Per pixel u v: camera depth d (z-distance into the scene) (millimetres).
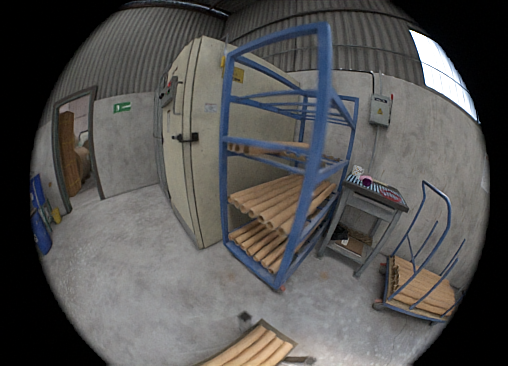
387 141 932
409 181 843
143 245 1039
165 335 402
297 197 960
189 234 1262
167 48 1319
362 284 853
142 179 2115
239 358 318
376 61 657
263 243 982
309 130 1506
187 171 857
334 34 774
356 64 838
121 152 1619
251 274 1015
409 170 823
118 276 623
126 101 1317
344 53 852
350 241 1134
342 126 1226
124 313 381
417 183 773
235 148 728
